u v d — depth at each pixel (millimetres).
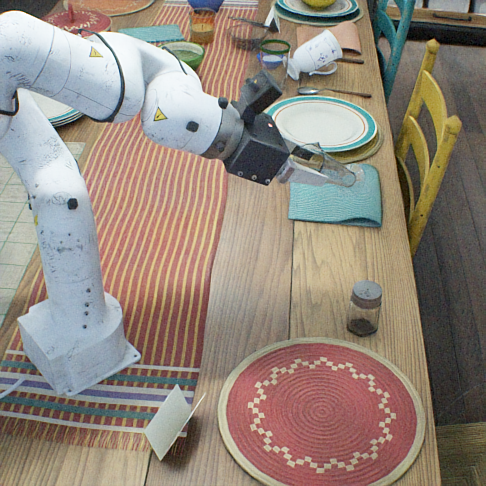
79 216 936
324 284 1257
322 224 1391
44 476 938
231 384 1070
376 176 1490
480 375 2089
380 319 1191
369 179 1468
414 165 2986
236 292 1236
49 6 4365
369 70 1939
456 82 3629
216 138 920
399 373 1092
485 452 1328
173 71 926
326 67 1944
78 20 1900
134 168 1526
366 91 1838
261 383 1073
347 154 1583
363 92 1833
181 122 891
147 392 1057
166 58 923
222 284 1251
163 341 1139
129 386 1065
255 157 945
